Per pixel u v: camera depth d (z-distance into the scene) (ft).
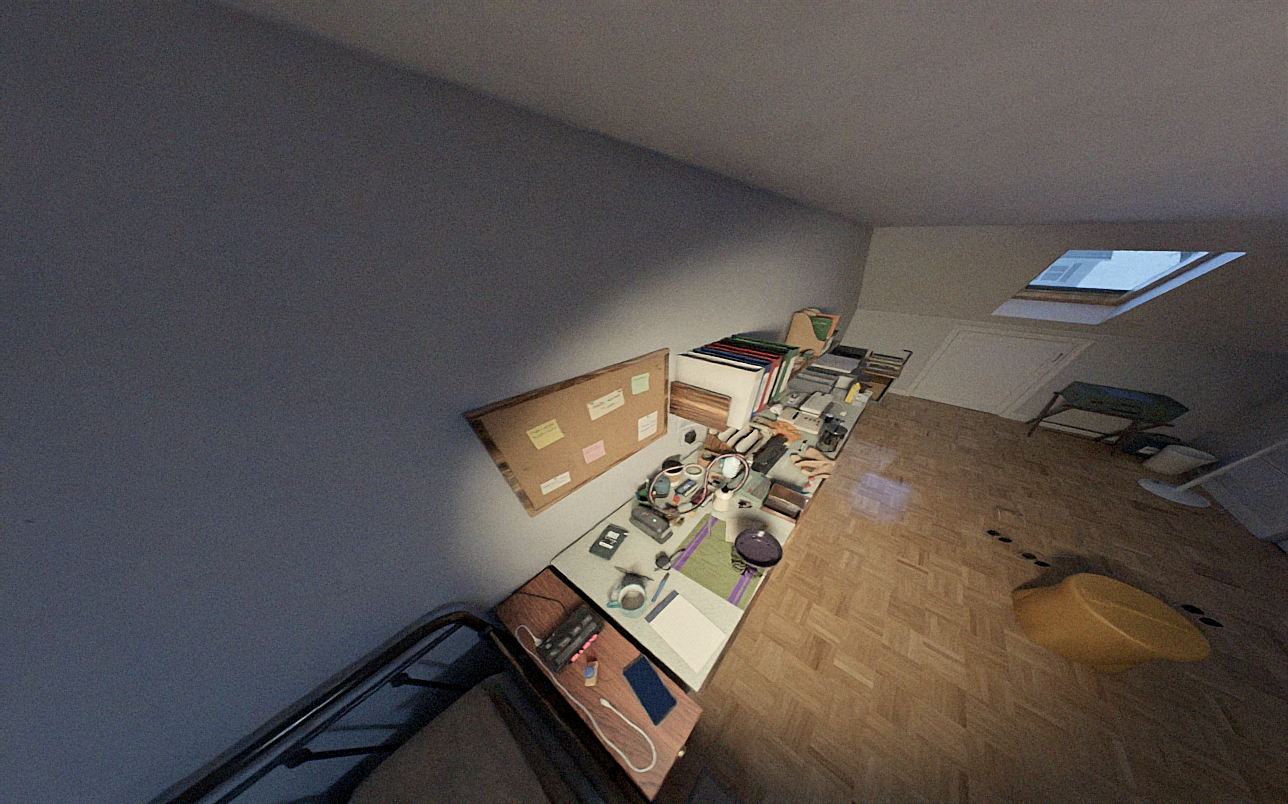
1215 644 4.531
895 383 12.242
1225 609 4.988
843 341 12.467
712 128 1.581
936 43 0.908
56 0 0.675
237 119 0.891
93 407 0.936
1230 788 3.297
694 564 3.327
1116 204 3.551
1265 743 3.610
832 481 7.588
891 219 5.623
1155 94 1.162
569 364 2.273
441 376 1.643
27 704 1.114
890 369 11.091
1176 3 0.748
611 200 1.900
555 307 1.961
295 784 2.215
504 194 1.467
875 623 4.698
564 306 2.007
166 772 1.556
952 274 8.062
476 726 2.226
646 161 1.953
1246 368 7.437
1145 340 8.070
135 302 0.907
